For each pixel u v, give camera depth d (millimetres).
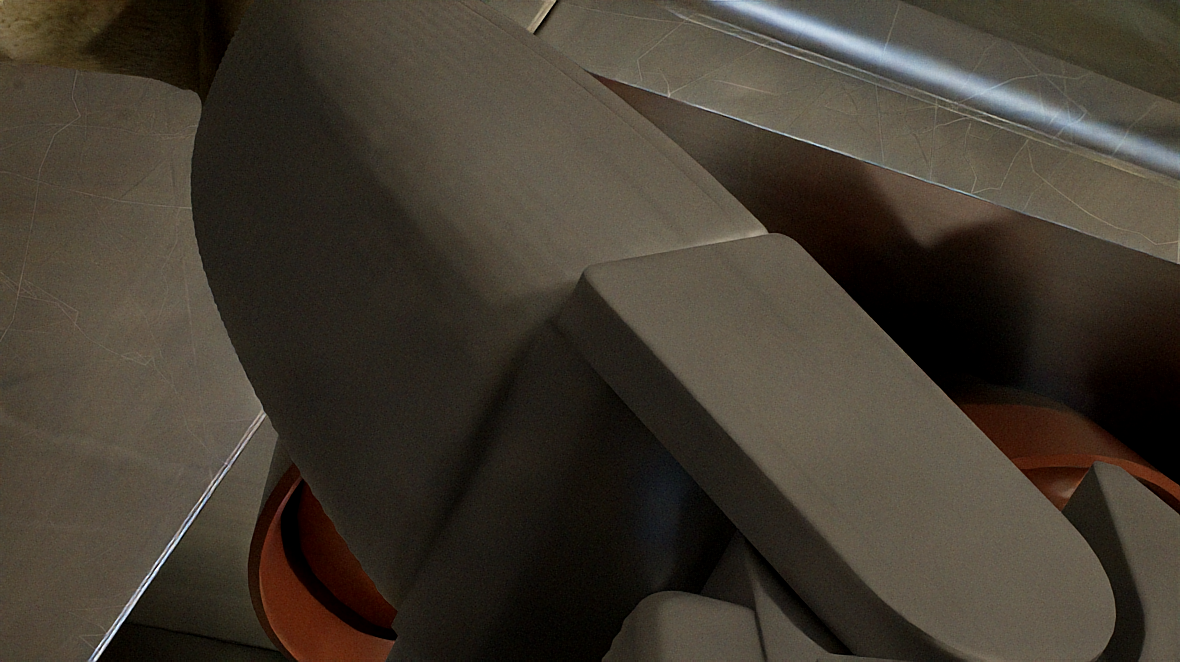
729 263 136
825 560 123
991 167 451
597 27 410
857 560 122
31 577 460
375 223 139
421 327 137
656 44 415
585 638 145
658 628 120
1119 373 568
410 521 139
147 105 398
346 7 147
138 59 367
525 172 139
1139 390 573
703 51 418
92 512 453
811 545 123
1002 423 517
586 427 133
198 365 436
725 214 140
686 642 120
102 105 396
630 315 129
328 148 142
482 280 135
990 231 529
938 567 124
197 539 533
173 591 541
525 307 133
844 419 130
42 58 367
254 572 473
